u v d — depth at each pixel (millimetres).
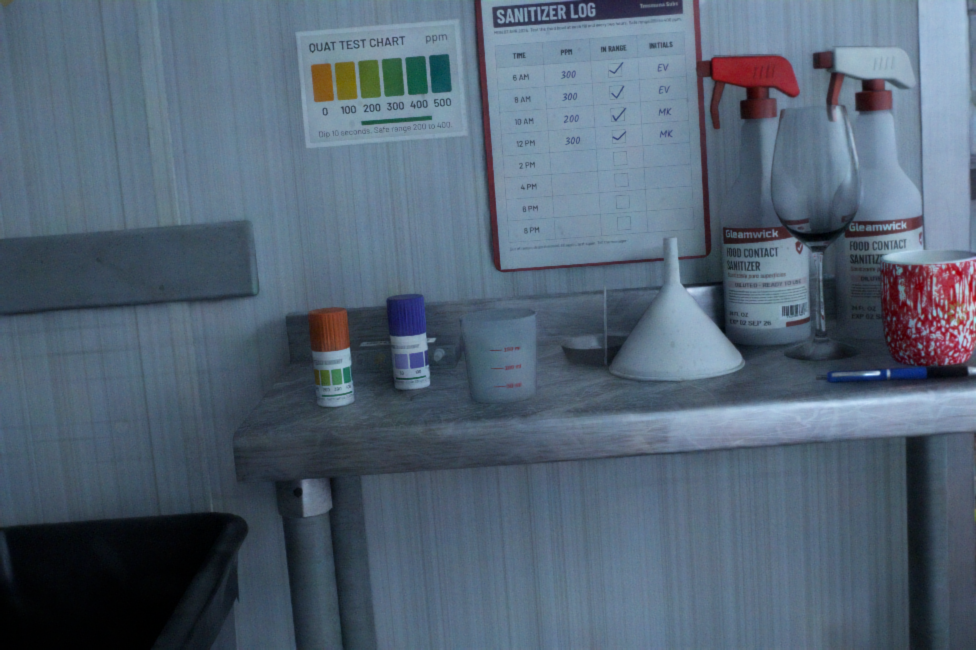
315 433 1112
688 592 1490
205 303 1442
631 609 1494
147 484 1476
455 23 1387
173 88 1404
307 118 1405
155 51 1396
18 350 1453
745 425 1103
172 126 1411
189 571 1438
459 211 1422
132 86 1404
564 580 1489
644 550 1482
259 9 1390
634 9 1377
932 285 1143
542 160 1404
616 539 1481
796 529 1476
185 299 1425
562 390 1186
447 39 1390
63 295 1424
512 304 1400
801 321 1314
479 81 1399
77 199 1425
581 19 1379
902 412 1099
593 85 1390
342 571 1406
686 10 1377
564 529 1479
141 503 1480
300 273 1435
